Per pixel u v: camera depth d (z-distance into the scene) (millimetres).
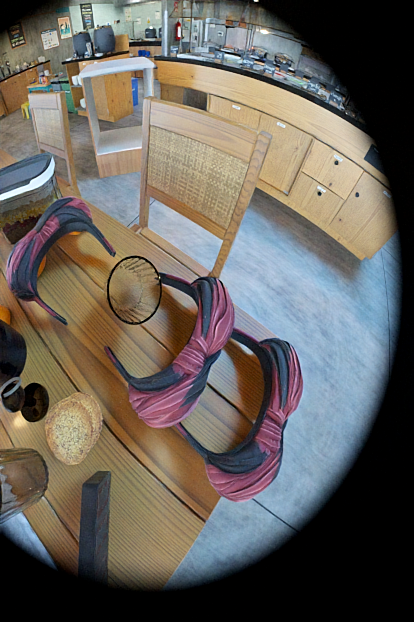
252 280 1193
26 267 258
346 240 1282
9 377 223
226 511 624
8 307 310
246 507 620
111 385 248
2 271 354
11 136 2975
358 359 866
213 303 222
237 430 212
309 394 826
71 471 194
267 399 195
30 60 4080
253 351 248
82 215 306
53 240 304
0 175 324
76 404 229
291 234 1391
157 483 189
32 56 4052
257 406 223
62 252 366
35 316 300
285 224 1448
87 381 251
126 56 2147
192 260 718
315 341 963
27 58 3979
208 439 210
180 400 171
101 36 1834
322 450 678
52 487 183
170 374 191
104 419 227
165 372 194
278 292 1141
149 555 147
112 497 181
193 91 1862
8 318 292
